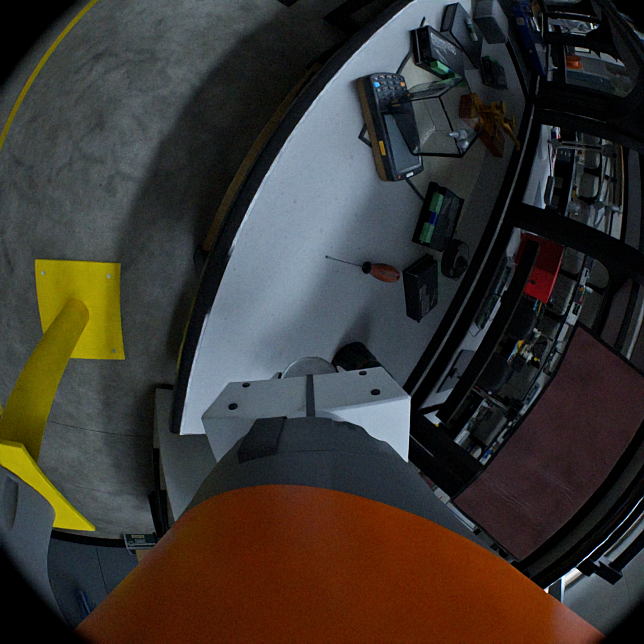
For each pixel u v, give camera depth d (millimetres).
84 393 644
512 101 387
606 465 118
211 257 214
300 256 273
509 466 213
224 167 730
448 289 539
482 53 248
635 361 213
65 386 558
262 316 277
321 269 299
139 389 856
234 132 677
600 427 143
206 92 519
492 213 527
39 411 190
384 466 63
